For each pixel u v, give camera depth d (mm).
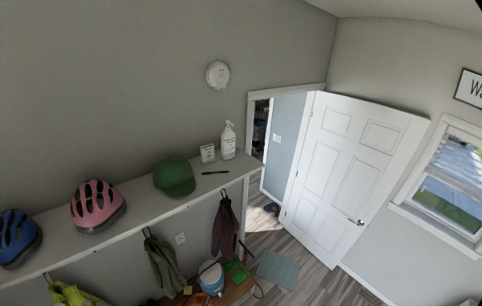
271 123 2496
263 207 2818
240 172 832
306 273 1956
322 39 1215
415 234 1224
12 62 348
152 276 1171
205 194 703
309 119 1696
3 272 327
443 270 1033
